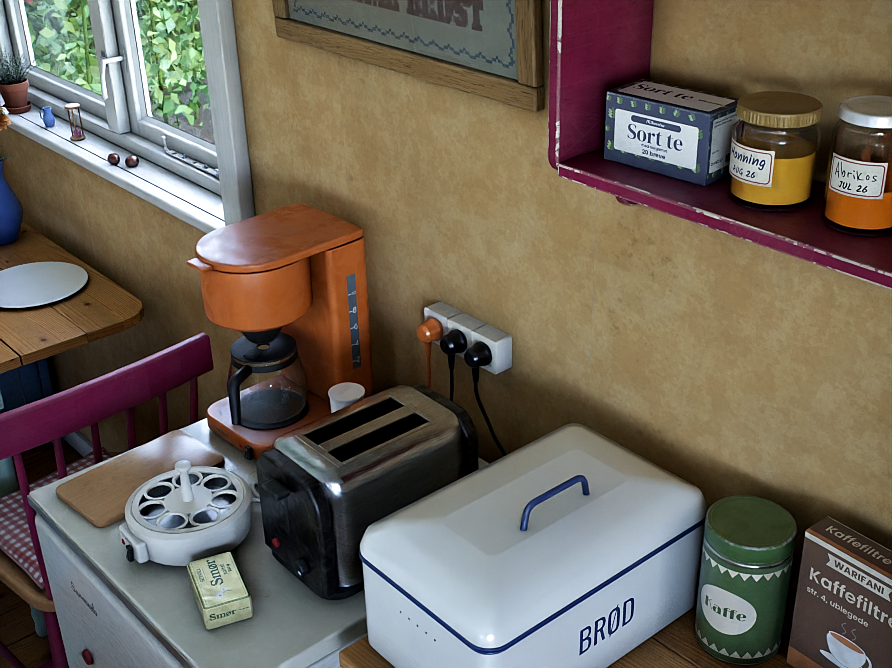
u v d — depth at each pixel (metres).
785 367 1.303
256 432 1.776
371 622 1.361
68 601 1.719
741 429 1.384
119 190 2.547
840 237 1.061
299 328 1.832
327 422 1.516
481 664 1.199
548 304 1.577
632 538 1.295
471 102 1.562
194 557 1.527
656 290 1.416
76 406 1.926
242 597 1.436
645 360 1.470
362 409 1.543
